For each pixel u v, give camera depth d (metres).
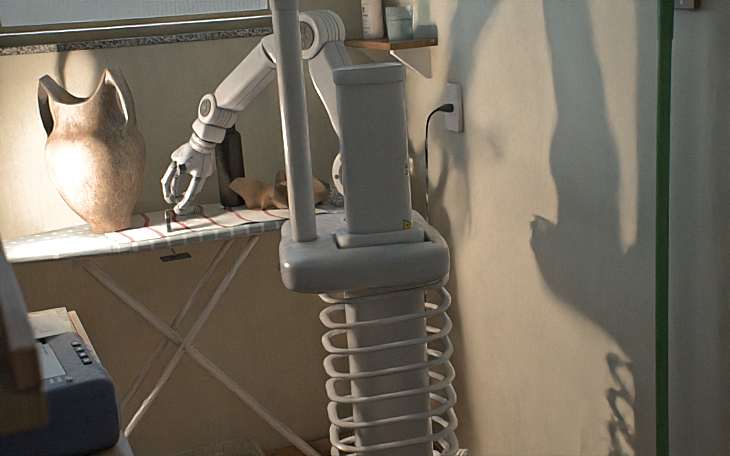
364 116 1.975
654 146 1.908
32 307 2.740
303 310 3.039
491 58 2.412
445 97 2.634
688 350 1.909
